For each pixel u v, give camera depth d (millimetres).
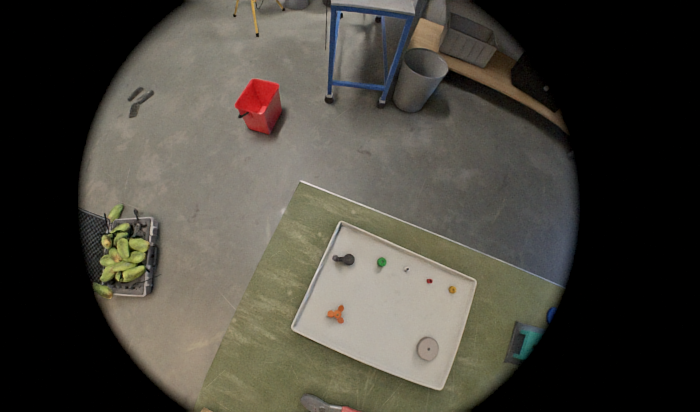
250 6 2045
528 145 1585
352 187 1407
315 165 1448
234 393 341
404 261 424
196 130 1510
